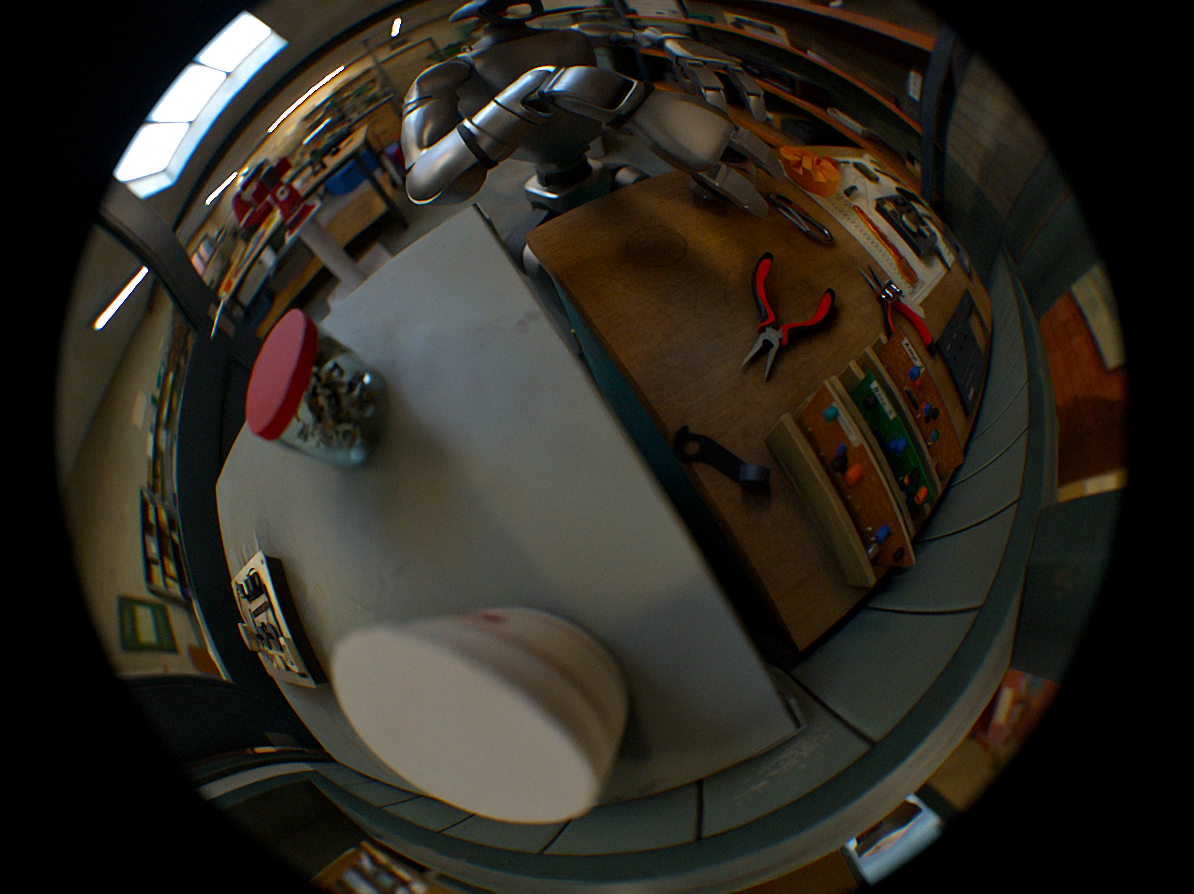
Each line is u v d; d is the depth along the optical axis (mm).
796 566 257
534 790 59
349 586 184
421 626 100
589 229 393
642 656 150
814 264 334
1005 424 120
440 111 243
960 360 246
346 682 78
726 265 349
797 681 220
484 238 244
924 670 61
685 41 189
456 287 233
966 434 233
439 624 105
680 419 312
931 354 269
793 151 343
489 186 1758
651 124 219
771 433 270
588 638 149
